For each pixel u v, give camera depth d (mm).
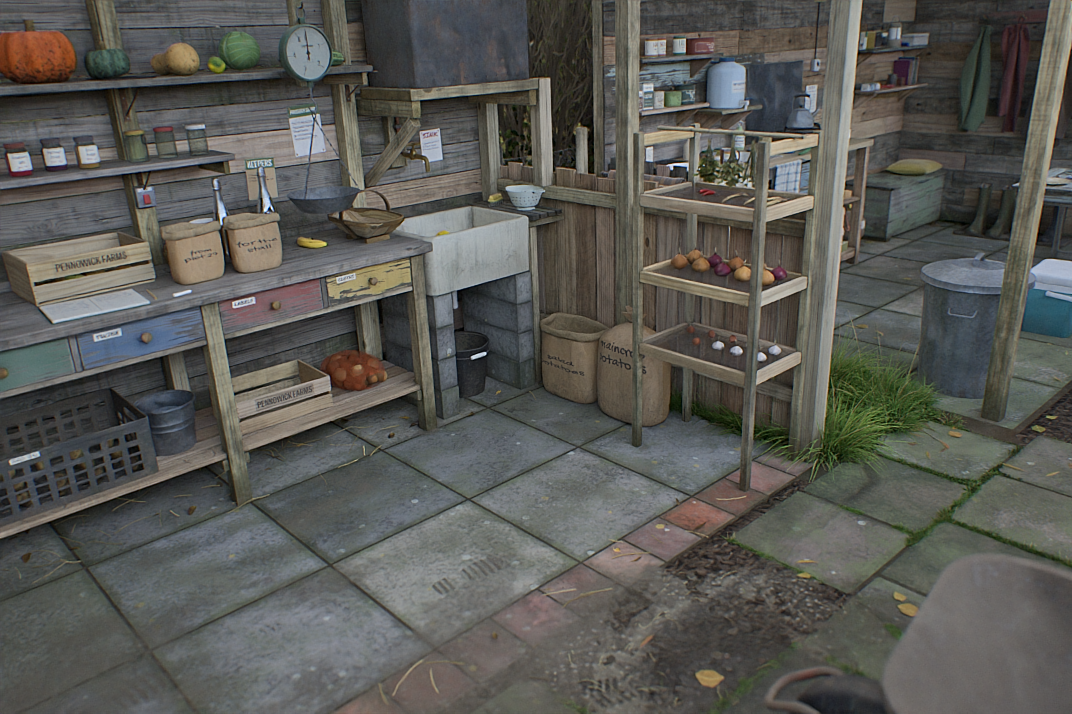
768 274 3116
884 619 2530
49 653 2529
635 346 3460
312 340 4014
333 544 3012
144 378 3523
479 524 3098
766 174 2825
